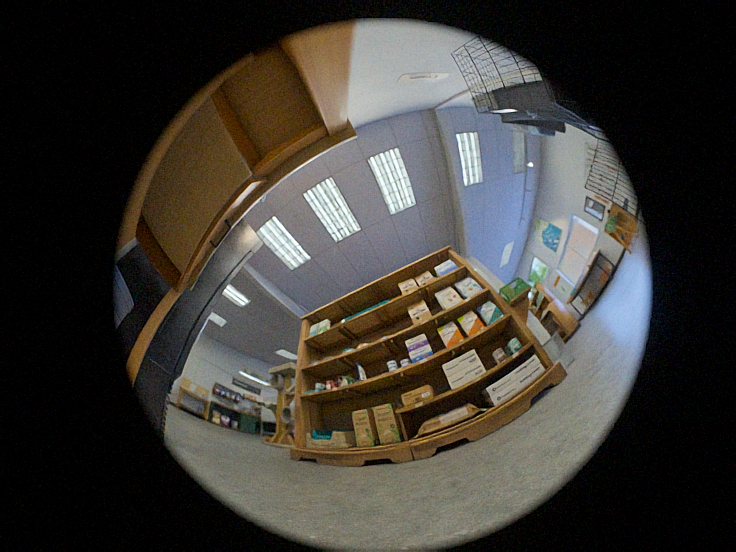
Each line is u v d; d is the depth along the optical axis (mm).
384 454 725
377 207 2710
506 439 366
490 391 822
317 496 210
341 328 1925
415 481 323
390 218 2941
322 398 1463
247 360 5132
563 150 1168
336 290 3958
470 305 1466
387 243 3358
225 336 3989
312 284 3596
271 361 6138
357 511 139
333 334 1975
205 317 592
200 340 3227
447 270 1837
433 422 855
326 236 2852
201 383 2457
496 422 609
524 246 4835
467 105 1299
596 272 1720
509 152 2063
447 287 1861
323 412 1497
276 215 2225
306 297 3838
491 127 1646
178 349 324
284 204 2151
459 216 3017
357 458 738
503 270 5612
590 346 455
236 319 3605
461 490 162
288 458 792
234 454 395
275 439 1675
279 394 2528
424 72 426
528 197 3091
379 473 502
